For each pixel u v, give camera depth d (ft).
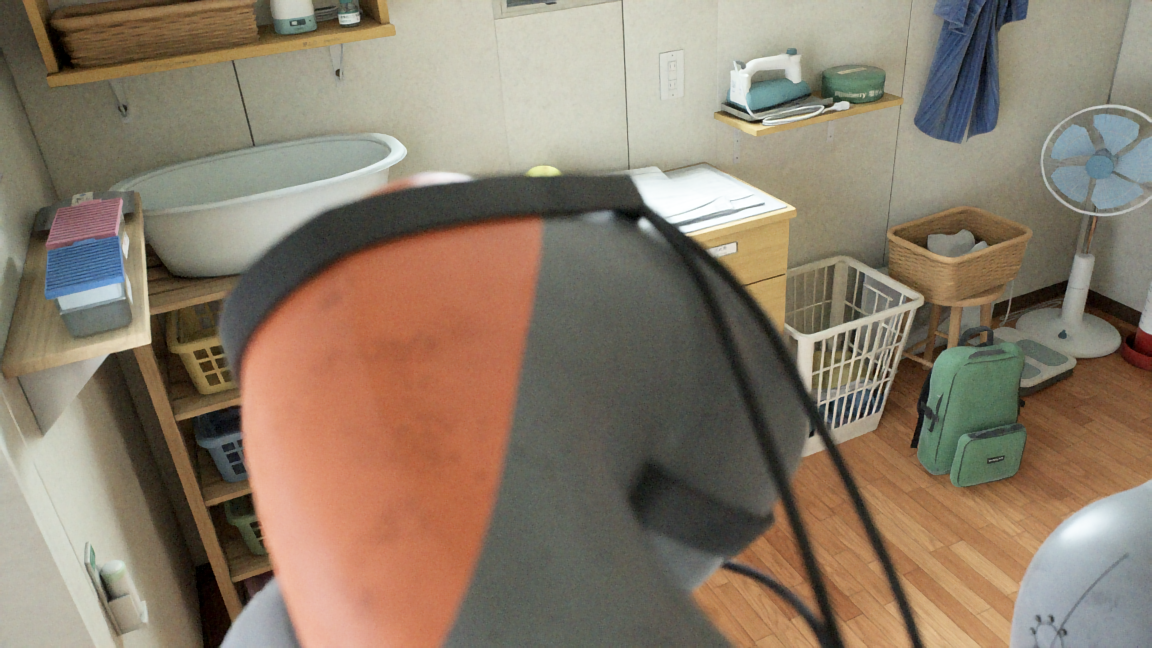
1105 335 10.015
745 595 7.214
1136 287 10.221
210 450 6.119
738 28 7.627
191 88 6.074
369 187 5.913
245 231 5.610
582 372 0.865
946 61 8.395
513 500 0.747
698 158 8.020
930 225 8.949
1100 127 8.943
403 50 6.551
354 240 0.858
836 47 8.130
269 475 0.837
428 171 7.024
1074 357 9.824
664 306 0.967
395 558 0.736
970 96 8.682
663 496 0.969
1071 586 2.101
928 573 7.284
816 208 8.849
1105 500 2.243
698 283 1.002
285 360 0.841
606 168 7.674
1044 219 10.362
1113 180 9.066
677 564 1.105
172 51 5.384
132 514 5.517
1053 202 10.300
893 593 1.022
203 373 5.885
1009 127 9.486
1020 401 8.068
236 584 7.539
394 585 0.732
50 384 3.864
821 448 8.735
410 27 6.502
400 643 0.723
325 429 0.790
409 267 0.855
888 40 8.339
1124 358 9.752
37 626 3.640
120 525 5.071
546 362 0.844
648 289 0.965
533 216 0.960
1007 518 7.771
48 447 3.995
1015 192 9.959
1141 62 9.497
